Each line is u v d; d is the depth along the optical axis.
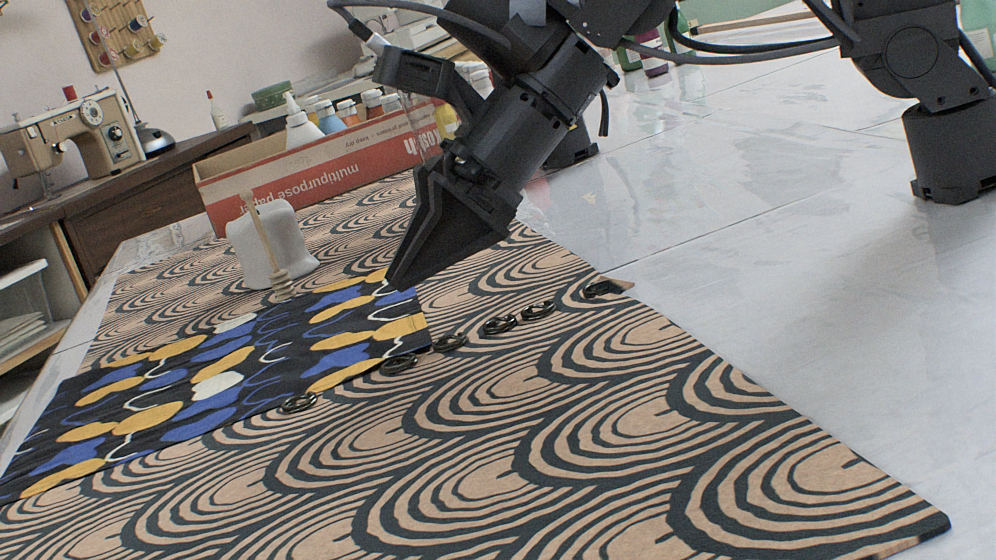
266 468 0.779
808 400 0.625
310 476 0.741
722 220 0.995
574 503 0.592
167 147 3.405
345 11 0.836
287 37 4.431
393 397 0.830
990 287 0.686
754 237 0.922
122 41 3.696
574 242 1.084
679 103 1.571
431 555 0.589
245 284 1.366
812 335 0.705
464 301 1.002
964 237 0.775
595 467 0.622
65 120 3.119
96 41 3.582
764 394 0.639
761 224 0.948
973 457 0.520
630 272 0.941
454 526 0.611
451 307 0.997
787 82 1.478
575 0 0.870
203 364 1.080
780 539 0.501
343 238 1.436
